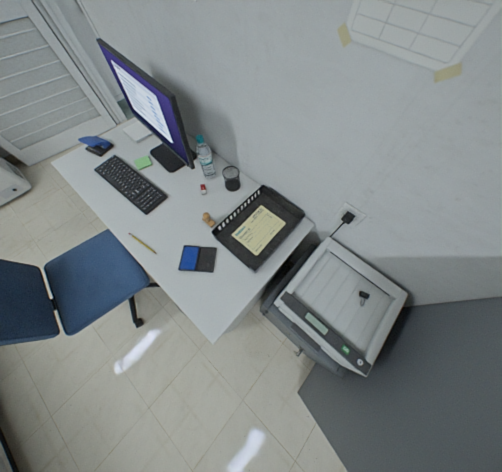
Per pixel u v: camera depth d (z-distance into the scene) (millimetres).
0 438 1081
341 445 648
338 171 622
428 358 594
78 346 1297
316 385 1063
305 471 1059
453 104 352
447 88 344
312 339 794
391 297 746
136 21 790
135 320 1299
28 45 1496
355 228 749
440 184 453
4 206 1763
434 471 403
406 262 690
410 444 475
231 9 503
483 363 461
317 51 438
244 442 1105
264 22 471
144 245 839
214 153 1095
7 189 1686
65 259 1083
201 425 1134
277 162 795
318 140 594
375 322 712
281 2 421
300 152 675
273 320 1140
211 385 1217
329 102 496
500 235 441
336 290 760
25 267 974
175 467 1057
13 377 1219
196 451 1086
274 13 444
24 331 787
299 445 1103
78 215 1735
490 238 459
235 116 777
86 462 1060
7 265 897
